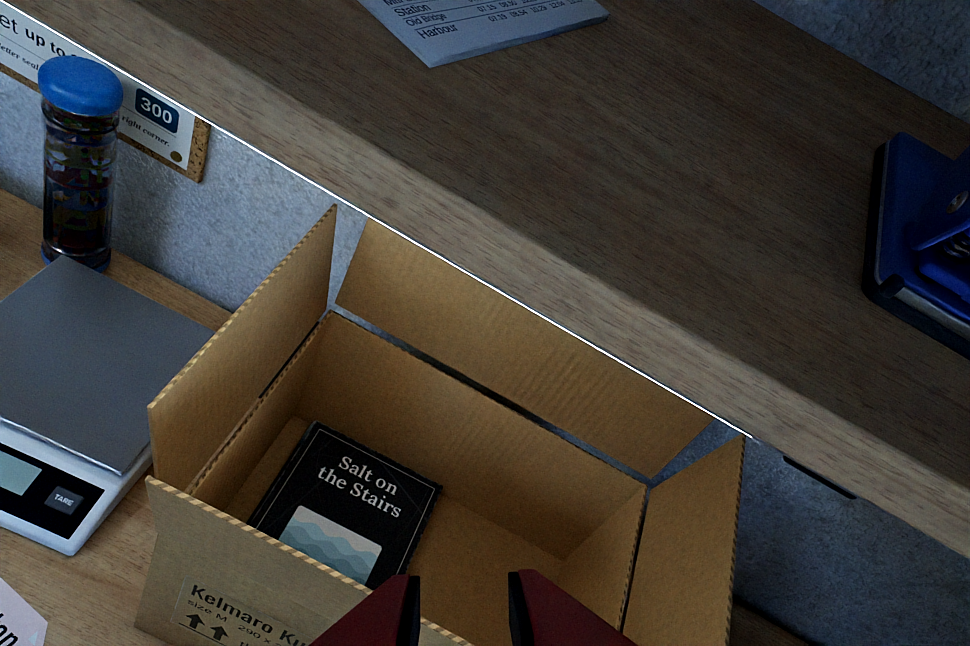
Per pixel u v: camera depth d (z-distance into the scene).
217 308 0.756
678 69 0.360
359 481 0.669
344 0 0.281
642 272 0.251
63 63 0.588
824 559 0.732
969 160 0.288
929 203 0.296
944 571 0.693
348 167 0.243
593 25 0.353
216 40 0.238
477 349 0.596
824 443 0.251
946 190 0.289
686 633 0.474
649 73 0.346
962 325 0.286
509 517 0.709
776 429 0.254
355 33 0.271
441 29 0.289
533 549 0.721
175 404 0.416
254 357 0.499
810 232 0.312
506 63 0.301
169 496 0.374
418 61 0.277
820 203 0.332
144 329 0.666
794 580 0.764
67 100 0.577
